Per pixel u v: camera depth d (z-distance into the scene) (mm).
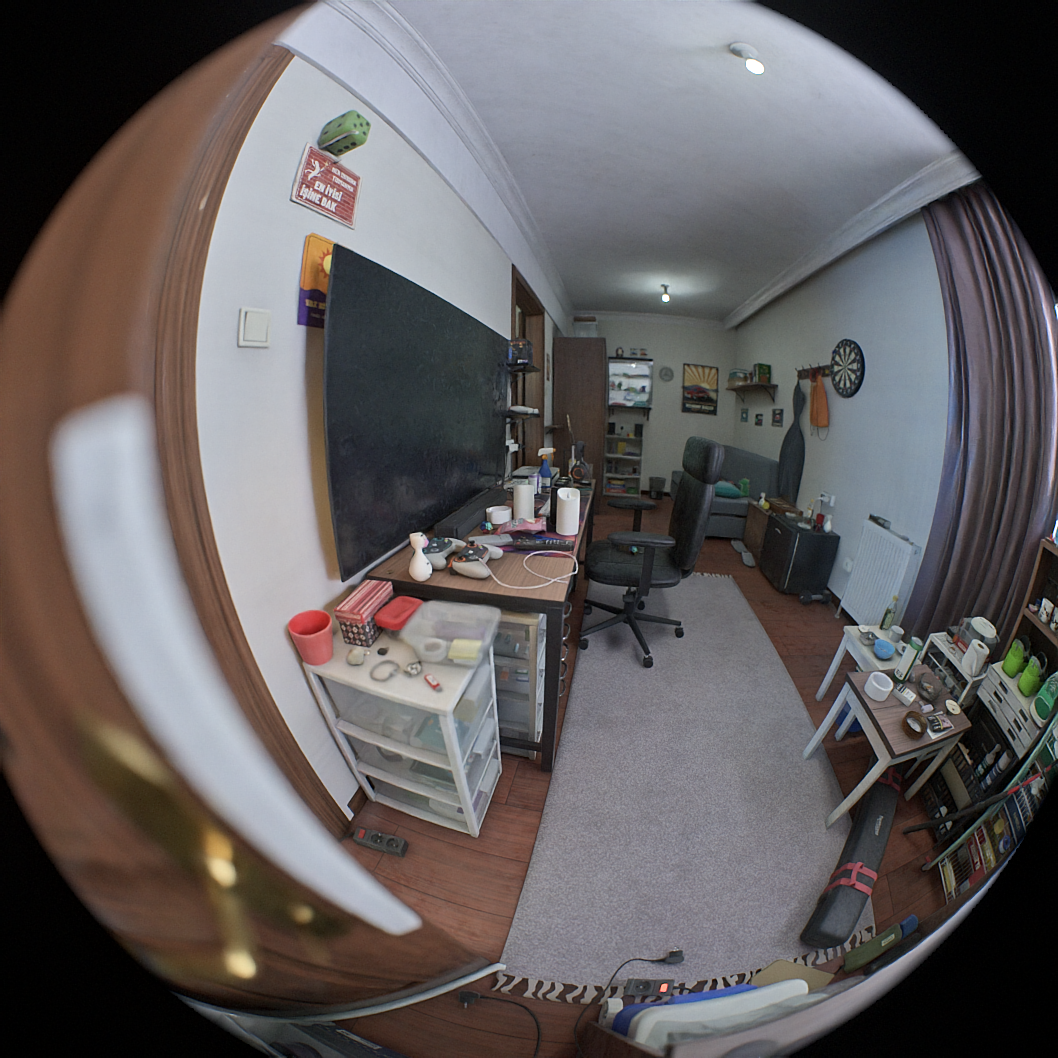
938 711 503
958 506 771
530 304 2654
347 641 772
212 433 448
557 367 3634
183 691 52
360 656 697
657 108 658
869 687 705
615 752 1133
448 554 1046
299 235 488
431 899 598
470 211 1239
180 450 378
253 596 577
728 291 2831
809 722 1088
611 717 1304
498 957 441
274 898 76
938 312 654
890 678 731
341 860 95
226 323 410
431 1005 266
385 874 649
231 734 63
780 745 1022
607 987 330
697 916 494
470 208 1210
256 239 389
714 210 1447
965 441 677
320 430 735
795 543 2022
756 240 1658
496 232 1549
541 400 3267
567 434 3859
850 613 1621
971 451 639
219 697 64
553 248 2428
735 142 734
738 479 3810
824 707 1147
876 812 505
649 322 4295
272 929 78
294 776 613
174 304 280
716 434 4600
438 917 545
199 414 411
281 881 82
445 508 1296
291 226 455
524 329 3129
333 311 576
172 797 51
